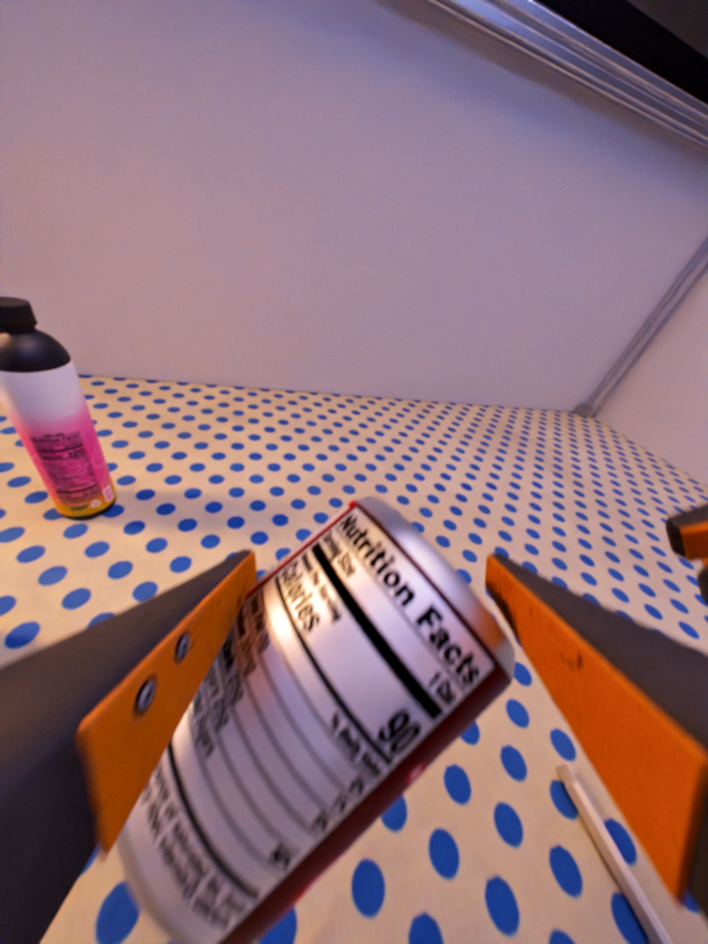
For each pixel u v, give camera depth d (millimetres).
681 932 196
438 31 417
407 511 450
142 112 399
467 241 583
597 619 58
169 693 54
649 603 403
